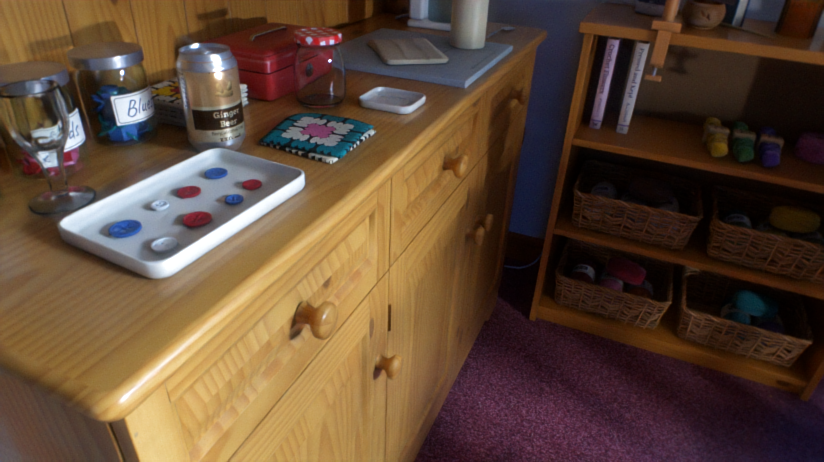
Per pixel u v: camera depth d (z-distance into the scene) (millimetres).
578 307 1671
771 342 1461
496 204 1371
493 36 1241
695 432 1373
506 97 1186
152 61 806
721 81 1455
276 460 606
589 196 1475
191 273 442
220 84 595
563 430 1368
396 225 756
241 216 491
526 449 1317
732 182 1562
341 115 766
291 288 535
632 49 1508
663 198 1499
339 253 626
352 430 799
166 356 367
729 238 1378
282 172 585
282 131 683
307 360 604
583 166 1629
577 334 1675
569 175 1582
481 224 1191
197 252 453
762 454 1321
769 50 1101
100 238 476
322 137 670
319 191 571
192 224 493
